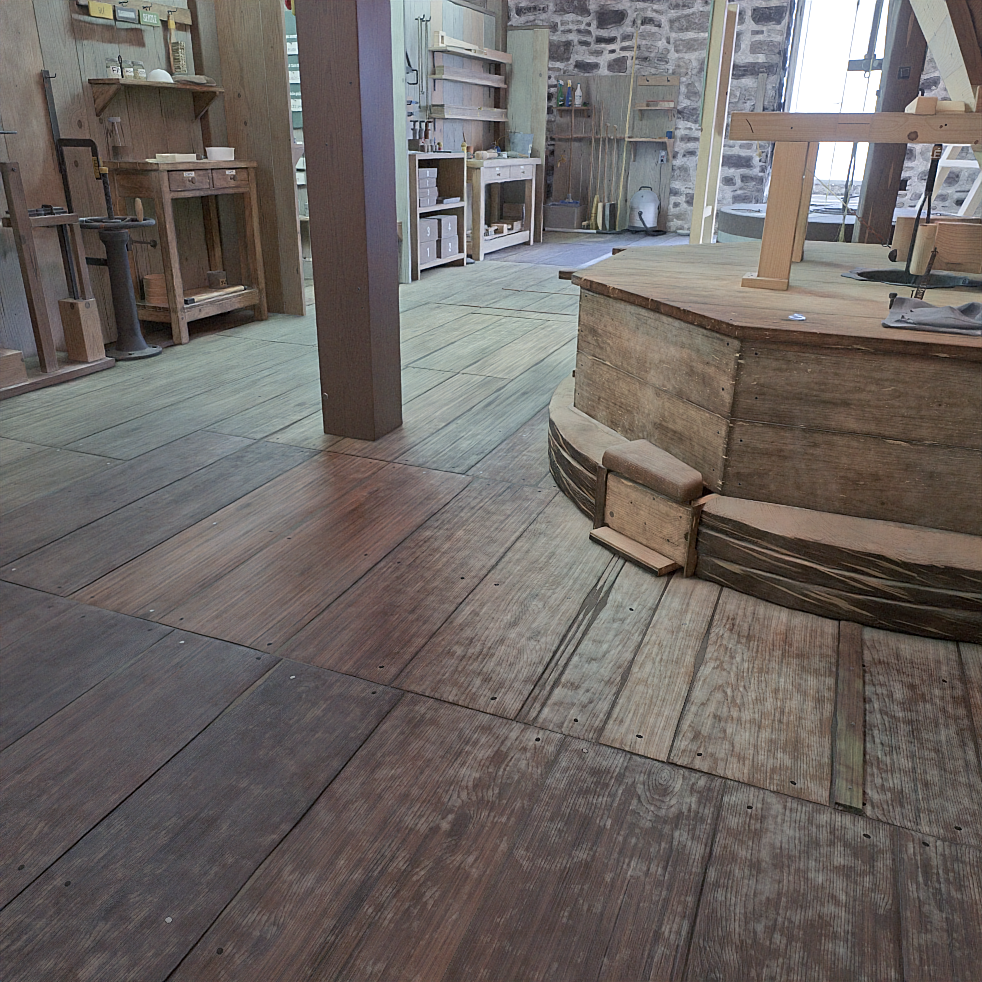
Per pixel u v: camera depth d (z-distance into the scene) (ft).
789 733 4.945
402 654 5.644
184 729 4.897
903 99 14.177
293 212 15.241
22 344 12.259
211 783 4.497
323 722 4.976
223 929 3.675
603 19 29.729
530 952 3.594
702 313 6.365
